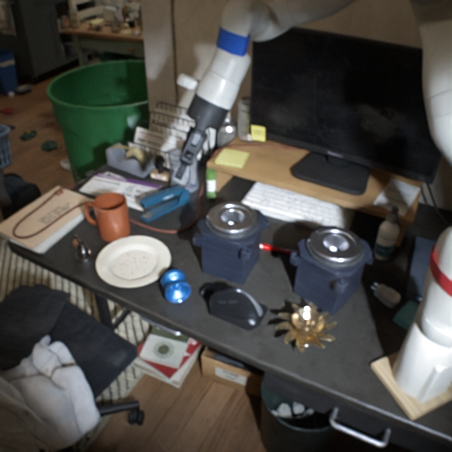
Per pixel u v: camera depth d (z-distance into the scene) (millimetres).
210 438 1405
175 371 1541
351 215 1130
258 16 735
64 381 1013
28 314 1228
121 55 3120
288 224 1122
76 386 1014
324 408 791
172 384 1567
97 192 1221
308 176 1110
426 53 611
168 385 1567
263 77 1088
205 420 1457
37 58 3962
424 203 1208
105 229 1032
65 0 4033
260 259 1014
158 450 1369
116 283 925
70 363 1111
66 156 2954
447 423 682
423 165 992
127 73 2149
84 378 1038
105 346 1166
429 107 587
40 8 3809
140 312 896
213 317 874
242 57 772
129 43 2696
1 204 2014
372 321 864
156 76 1432
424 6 621
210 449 1374
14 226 1068
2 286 1951
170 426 1438
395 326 852
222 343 824
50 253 1024
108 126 1688
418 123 948
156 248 1020
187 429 1430
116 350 1157
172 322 865
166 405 1502
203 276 968
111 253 1005
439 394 712
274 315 879
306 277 880
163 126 1364
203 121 809
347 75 975
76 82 2042
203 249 936
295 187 1094
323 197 1069
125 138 1732
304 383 760
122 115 1670
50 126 3353
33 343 1107
